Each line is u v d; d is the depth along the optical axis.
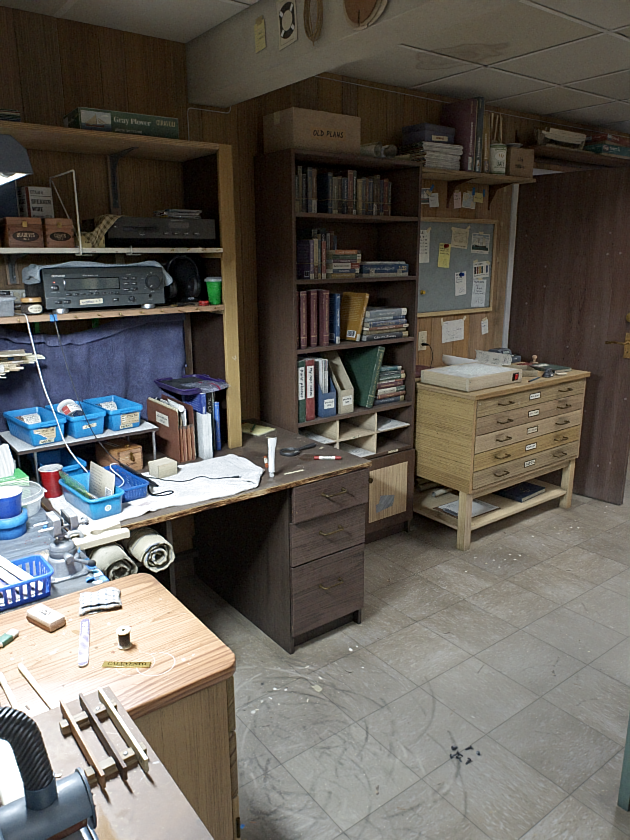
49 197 2.339
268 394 3.165
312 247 2.924
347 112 3.239
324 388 3.138
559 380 3.599
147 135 2.316
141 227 2.348
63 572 1.531
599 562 3.291
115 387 2.644
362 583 2.691
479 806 1.844
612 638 2.643
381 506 3.454
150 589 1.474
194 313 2.891
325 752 2.048
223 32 2.440
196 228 2.478
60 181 2.489
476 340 4.190
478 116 3.435
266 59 2.251
